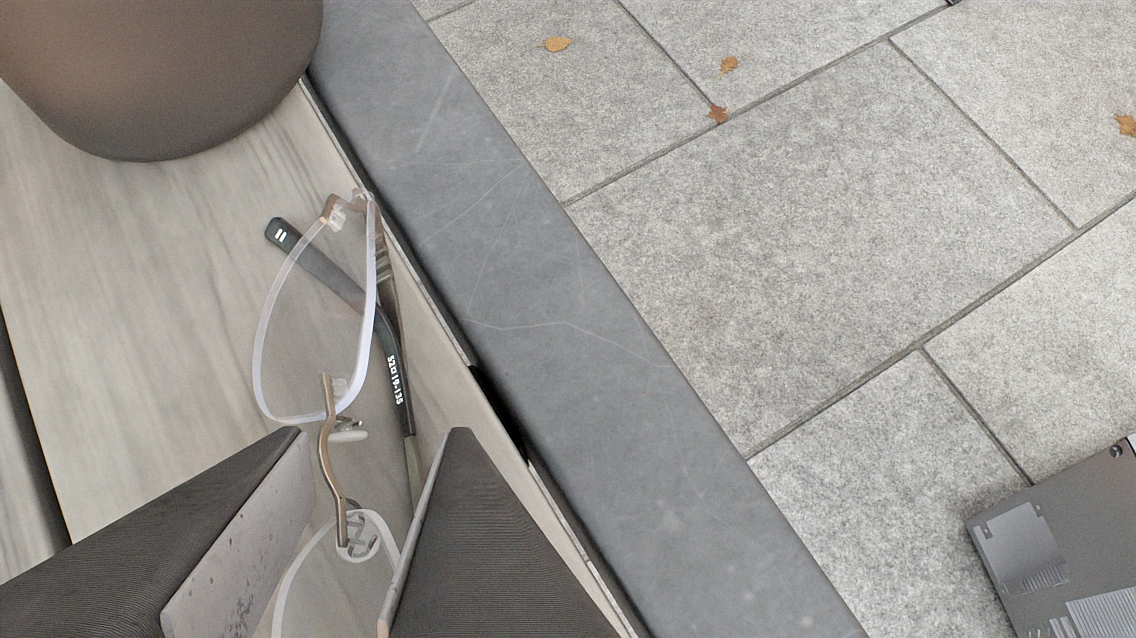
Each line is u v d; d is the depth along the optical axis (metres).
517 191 0.181
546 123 1.108
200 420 0.163
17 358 0.171
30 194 0.189
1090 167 1.042
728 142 1.081
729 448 0.156
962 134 1.072
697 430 0.157
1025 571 0.818
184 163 0.190
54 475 0.160
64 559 0.094
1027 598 0.756
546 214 0.179
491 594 0.089
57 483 0.159
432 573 0.094
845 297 0.980
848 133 1.079
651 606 0.144
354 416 0.162
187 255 0.179
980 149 1.060
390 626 0.088
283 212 0.183
